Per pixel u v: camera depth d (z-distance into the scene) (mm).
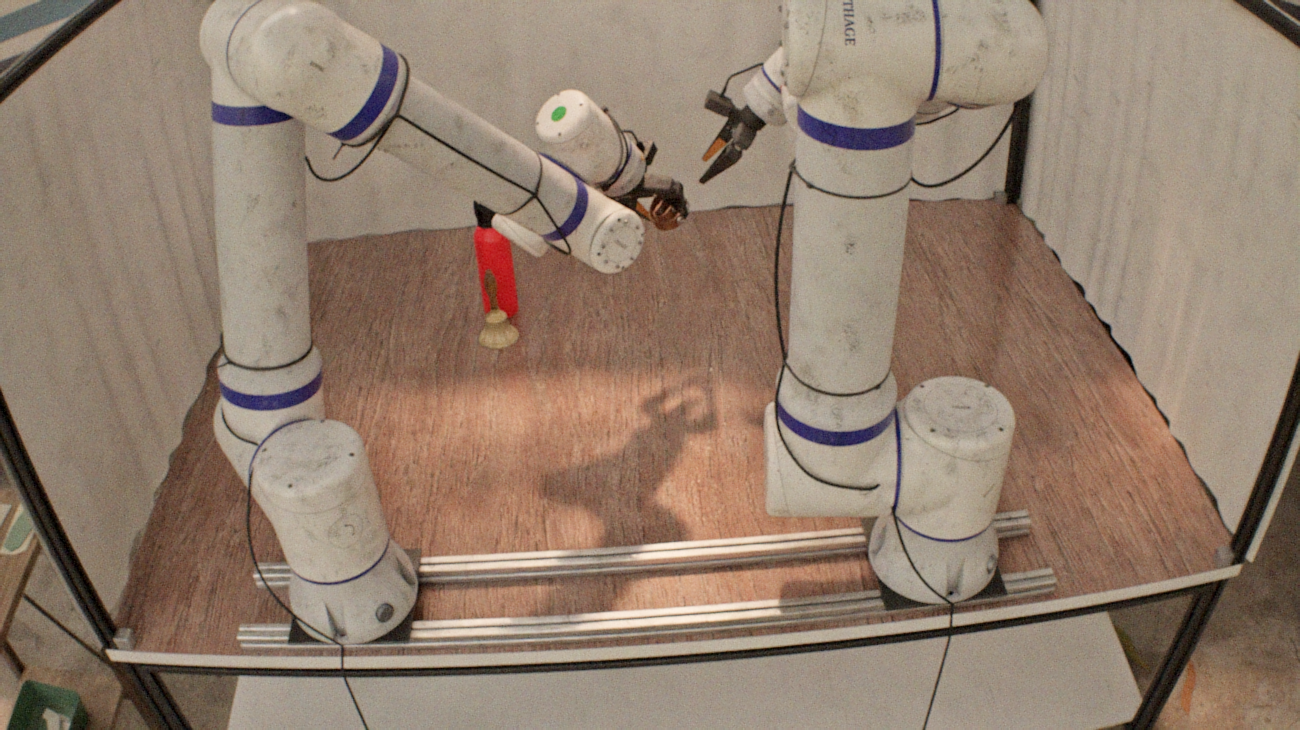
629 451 1808
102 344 1581
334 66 1085
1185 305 1685
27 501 1252
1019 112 2343
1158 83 1672
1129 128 1821
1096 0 1861
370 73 1124
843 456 1305
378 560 1413
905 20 950
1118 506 1623
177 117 1910
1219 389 1570
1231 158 1457
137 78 1700
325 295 2283
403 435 1870
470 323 2156
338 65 1088
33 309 1335
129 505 1647
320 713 1946
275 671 1495
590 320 2143
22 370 1288
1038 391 1886
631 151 1661
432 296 2251
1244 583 2336
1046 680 1922
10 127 1224
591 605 1530
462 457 1814
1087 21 1936
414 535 1661
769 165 2458
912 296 2166
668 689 1984
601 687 1995
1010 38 944
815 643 1512
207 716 2192
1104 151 1973
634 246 1531
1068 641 1996
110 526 1559
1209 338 1607
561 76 2289
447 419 1902
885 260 1137
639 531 1651
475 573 1563
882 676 1975
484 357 2055
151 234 1791
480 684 2008
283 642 1453
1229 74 1401
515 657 1468
